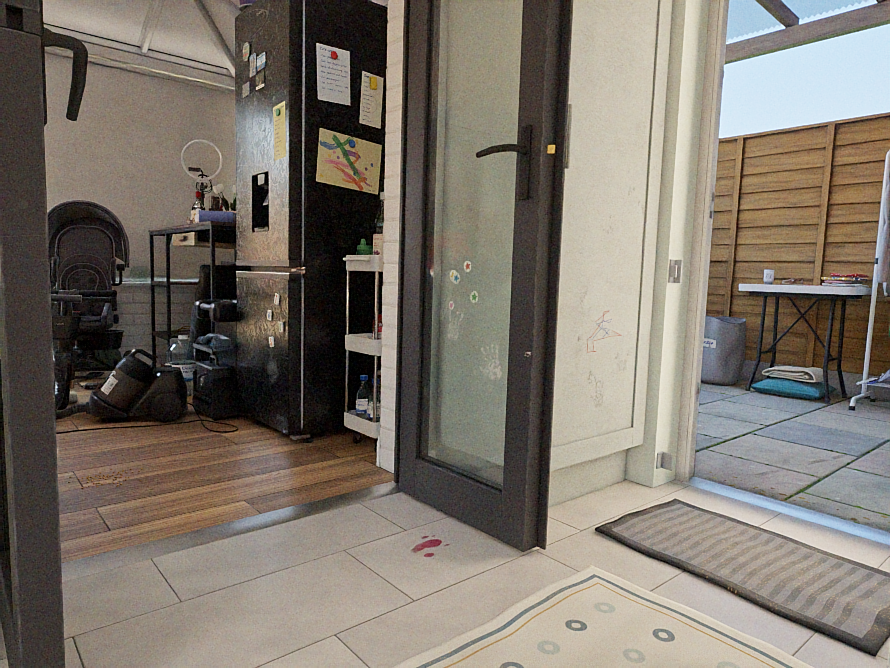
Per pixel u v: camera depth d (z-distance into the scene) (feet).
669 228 6.501
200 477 6.693
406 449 6.228
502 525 5.189
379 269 7.391
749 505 6.351
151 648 3.676
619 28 5.788
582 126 5.570
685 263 6.776
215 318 8.987
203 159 14.656
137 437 8.174
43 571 2.749
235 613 4.076
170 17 12.927
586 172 5.677
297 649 3.714
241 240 8.776
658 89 6.285
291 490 6.381
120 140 13.452
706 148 6.646
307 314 7.862
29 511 2.690
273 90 7.736
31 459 2.675
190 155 14.451
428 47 5.712
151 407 8.877
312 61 7.557
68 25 12.492
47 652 2.792
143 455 7.406
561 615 4.135
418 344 5.998
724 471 7.495
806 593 4.522
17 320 2.591
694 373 6.870
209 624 3.941
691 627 4.024
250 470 6.977
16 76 2.506
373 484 6.637
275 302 7.916
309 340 7.918
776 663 3.661
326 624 3.981
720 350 13.534
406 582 4.553
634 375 6.581
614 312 6.210
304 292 7.822
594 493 6.570
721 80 6.661
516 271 4.928
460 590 4.464
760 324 13.025
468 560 4.935
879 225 11.529
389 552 5.035
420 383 6.061
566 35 4.654
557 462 5.789
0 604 3.759
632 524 5.667
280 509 5.832
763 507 6.306
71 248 11.230
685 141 6.514
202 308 9.432
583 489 6.485
